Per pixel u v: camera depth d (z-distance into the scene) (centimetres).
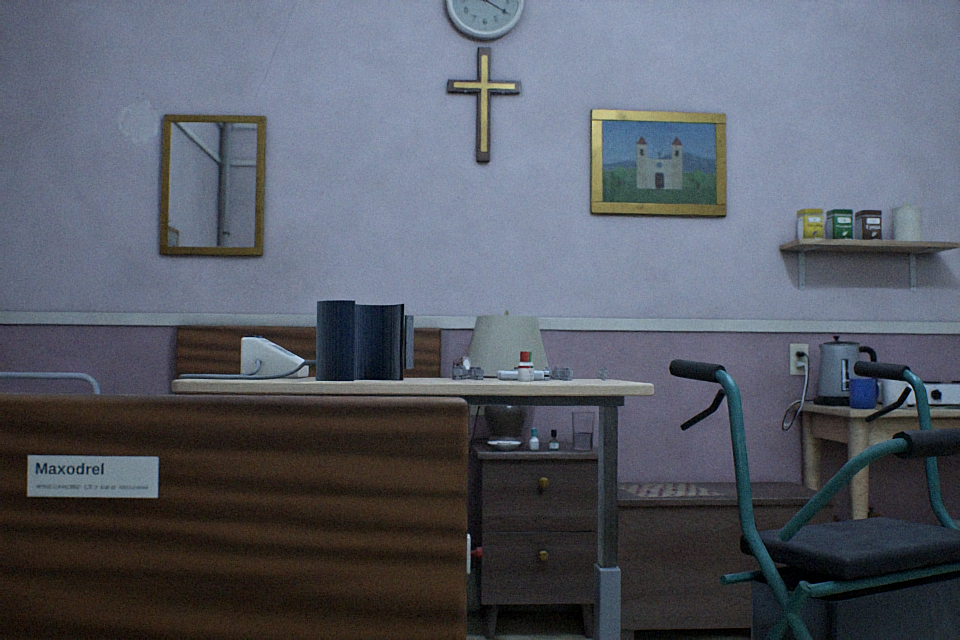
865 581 150.4
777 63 338.9
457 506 113.4
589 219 332.1
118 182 323.0
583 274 331.1
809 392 333.9
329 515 112.4
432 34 331.9
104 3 325.5
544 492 289.1
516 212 330.7
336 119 328.5
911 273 337.9
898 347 336.7
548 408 328.2
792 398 333.5
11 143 321.4
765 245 335.5
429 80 331.1
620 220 332.8
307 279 325.3
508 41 333.4
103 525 110.8
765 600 160.5
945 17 343.7
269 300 324.2
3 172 320.8
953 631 162.7
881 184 339.2
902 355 336.6
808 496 290.7
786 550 156.8
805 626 145.3
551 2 335.0
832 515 289.4
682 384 331.4
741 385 332.6
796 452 332.7
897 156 340.0
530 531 289.7
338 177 327.6
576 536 289.0
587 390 150.2
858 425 288.6
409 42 331.3
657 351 331.4
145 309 321.5
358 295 326.1
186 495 111.6
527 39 333.8
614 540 166.9
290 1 329.4
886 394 293.4
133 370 320.3
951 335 338.1
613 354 330.4
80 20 324.8
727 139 336.5
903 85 341.5
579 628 302.7
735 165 336.2
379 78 330.0
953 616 162.8
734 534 287.3
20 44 323.1
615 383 154.0
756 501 287.0
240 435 112.3
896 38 342.2
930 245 320.6
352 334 153.4
